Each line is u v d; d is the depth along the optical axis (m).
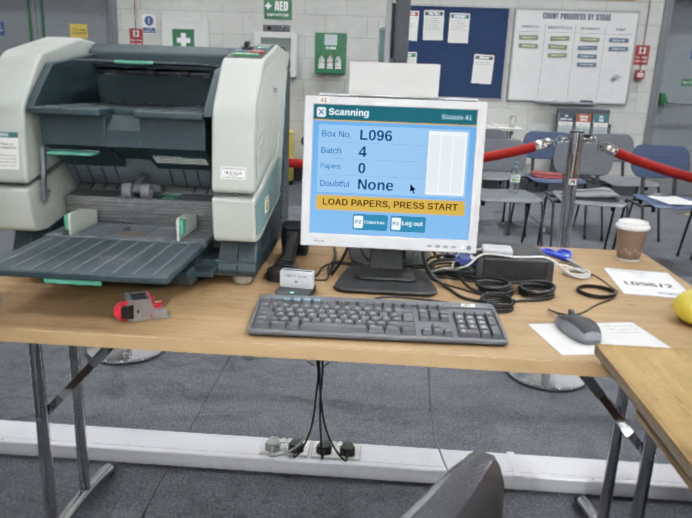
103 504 1.819
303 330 1.141
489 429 2.286
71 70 1.428
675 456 0.763
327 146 1.378
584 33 6.910
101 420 2.253
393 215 1.394
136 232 1.389
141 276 1.103
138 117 1.262
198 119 1.255
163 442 2.049
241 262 1.375
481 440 2.214
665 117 7.244
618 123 7.142
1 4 7.385
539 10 6.879
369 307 1.220
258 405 2.394
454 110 1.350
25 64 1.318
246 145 1.262
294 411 2.360
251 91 1.272
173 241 1.327
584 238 5.160
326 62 7.160
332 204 1.398
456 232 1.391
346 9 7.014
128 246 1.285
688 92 7.160
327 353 1.103
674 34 7.014
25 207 1.321
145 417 2.283
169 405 2.371
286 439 2.078
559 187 7.277
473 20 6.947
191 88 1.555
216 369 2.672
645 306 1.365
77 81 1.459
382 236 1.400
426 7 6.943
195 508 1.816
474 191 1.371
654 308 1.354
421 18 6.976
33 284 1.363
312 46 7.137
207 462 1.999
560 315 1.232
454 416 2.366
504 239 5.077
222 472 1.984
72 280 1.114
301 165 2.554
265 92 1.339
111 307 1.248
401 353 1.094
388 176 1.381
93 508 1.801
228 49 1.544
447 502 0.375
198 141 1.295
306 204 1.397
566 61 6.995
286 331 1.130
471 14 6.933
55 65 1.358
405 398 2.487
